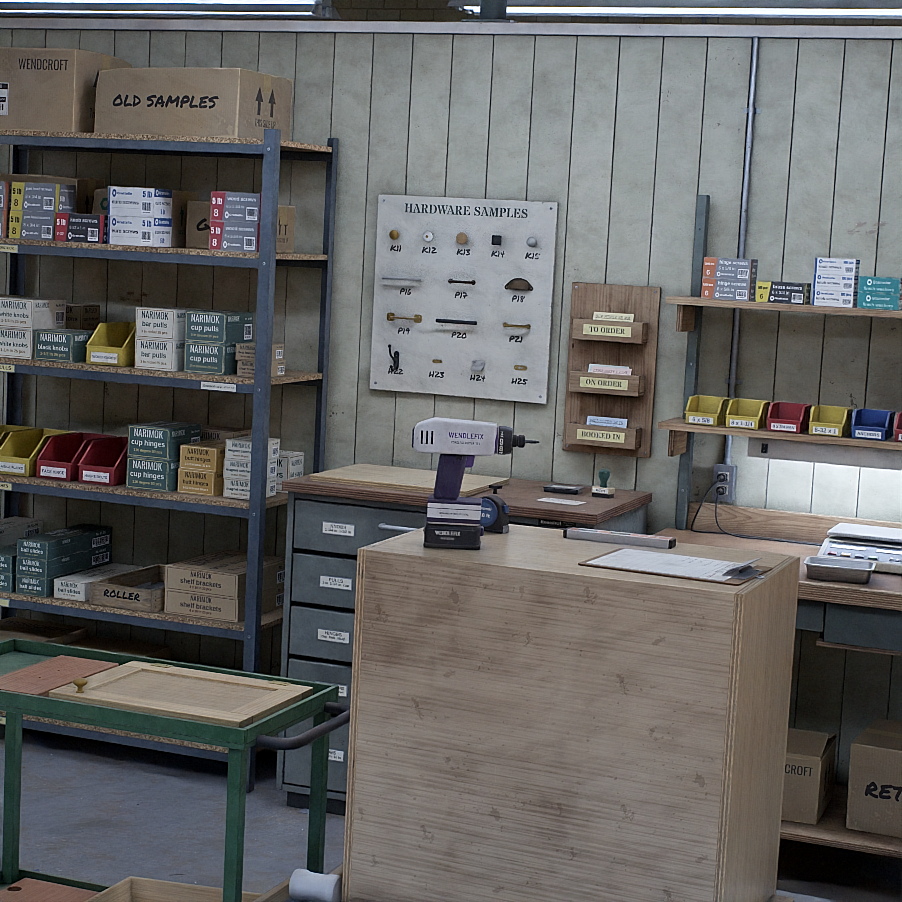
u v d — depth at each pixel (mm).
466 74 5966
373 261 6140
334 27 6100
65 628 6517
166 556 6519
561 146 5874
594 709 3554
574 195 5872
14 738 4560
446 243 6019
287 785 5766
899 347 5552
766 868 3854
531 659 3592
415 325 6083
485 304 5989
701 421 5558
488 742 3639
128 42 6397
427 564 3653
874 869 5508
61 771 6057
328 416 6247
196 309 6043
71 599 6154
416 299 6074
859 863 5555
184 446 5988
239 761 3884
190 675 4285
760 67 5628
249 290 6317
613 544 3914
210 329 5896
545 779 3603
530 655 3592
